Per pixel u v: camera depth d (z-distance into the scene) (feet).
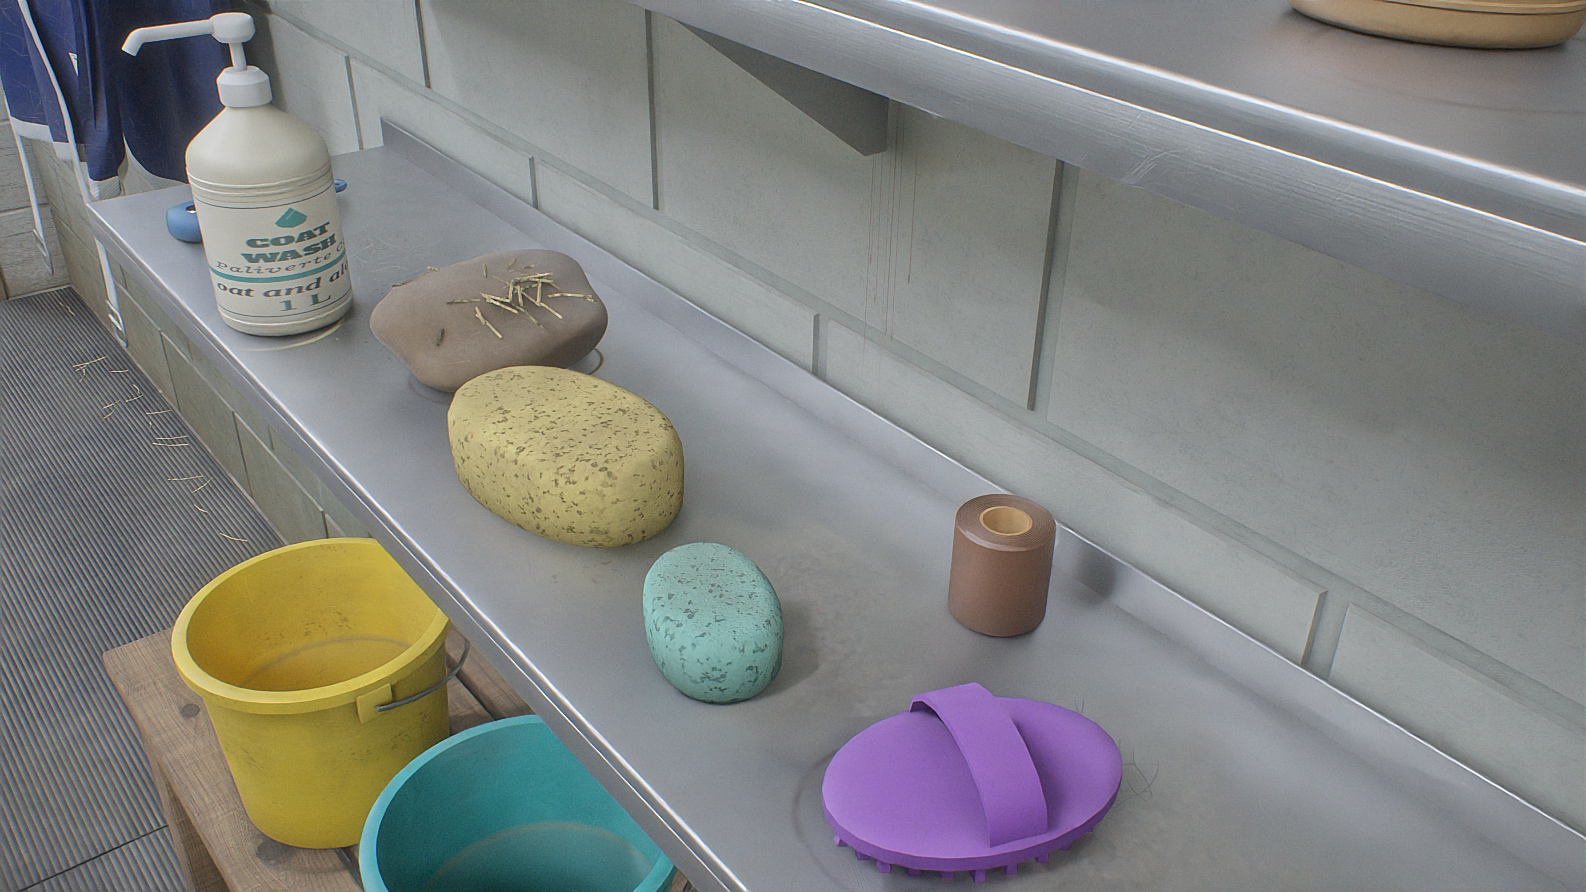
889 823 2.007
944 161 2.612
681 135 3.306
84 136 5.000
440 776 3.583
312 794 3.980
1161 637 2.511
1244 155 1.175
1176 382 2.335
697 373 3.361
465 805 3.680
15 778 6.260
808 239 3.032
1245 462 2.273
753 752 2.234
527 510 2.715
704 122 3.211
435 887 3.667
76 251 10.201
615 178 3.619
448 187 4.425
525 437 2.730
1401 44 1.304
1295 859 2.064
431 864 3.632
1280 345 2.148
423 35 4.303
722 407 3.218
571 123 3.713
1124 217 2.313
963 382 2.790
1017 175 2.474
